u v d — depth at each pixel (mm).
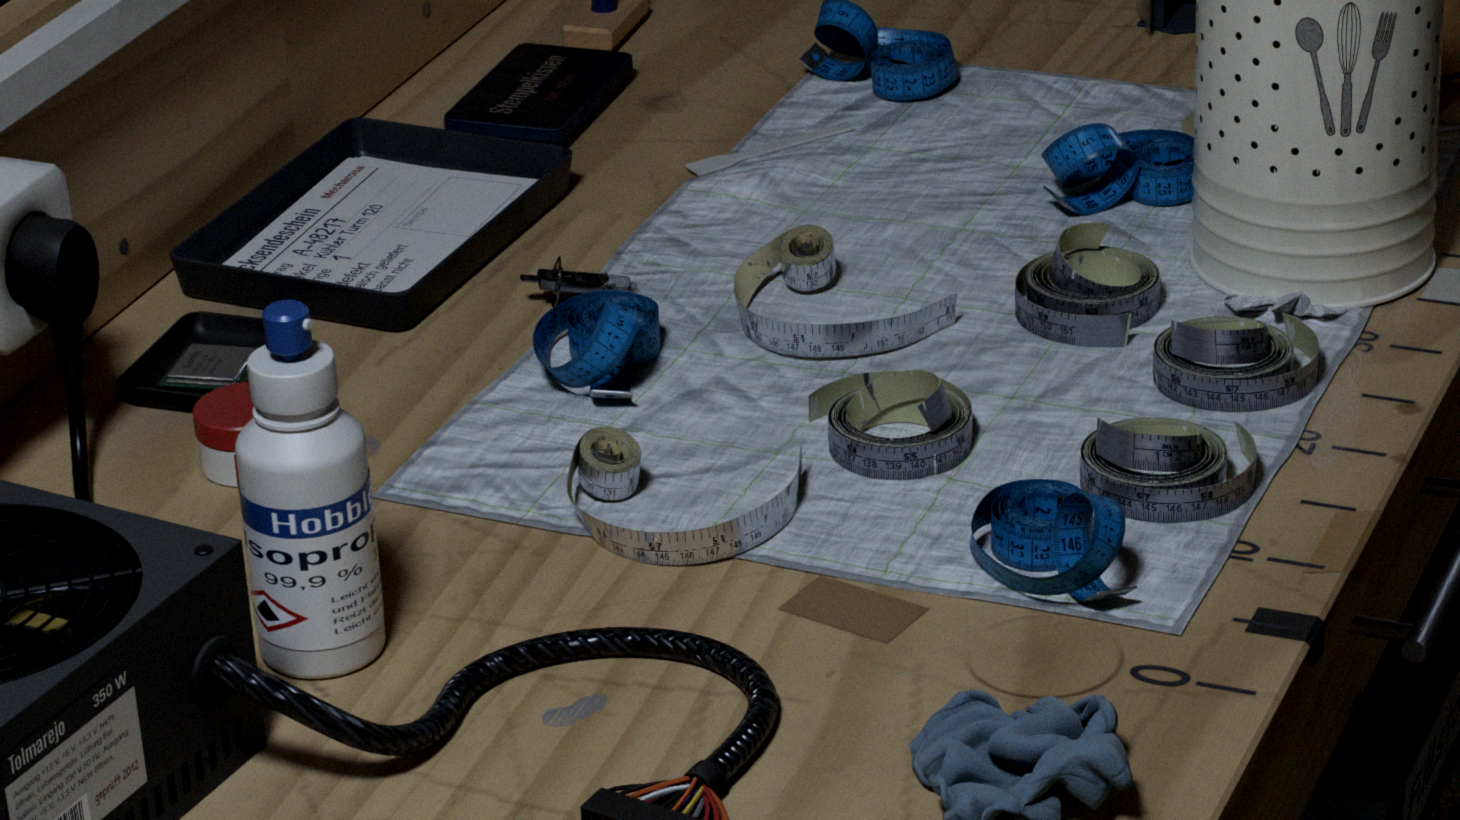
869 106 1853
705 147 1821
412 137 1808
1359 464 1507
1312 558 1442
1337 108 1584
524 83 1867
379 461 1549
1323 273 1620
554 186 1758
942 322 1627
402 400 1597
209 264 1677
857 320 1641
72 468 1535
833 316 1647
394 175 1792
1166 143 1749
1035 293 1627
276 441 1357
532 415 1576
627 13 1944
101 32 1606
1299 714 1389
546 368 1614
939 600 1428
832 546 1465
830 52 1918
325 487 1360
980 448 1530
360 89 1867
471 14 1970
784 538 1473
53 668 1247
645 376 1603
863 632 1409
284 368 1351
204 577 1303
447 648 1413
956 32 1938
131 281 1690
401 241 1725
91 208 1649
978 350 1610
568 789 1323
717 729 1354
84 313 1522
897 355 1609
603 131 1845
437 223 1740
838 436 1517
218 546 1316
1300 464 1510
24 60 1557
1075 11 1956
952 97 1858
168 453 1564
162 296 1700
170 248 1717
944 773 1293
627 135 1839
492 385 1602
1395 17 1572
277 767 1345
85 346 1658
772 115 1850
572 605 1437
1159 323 1625
